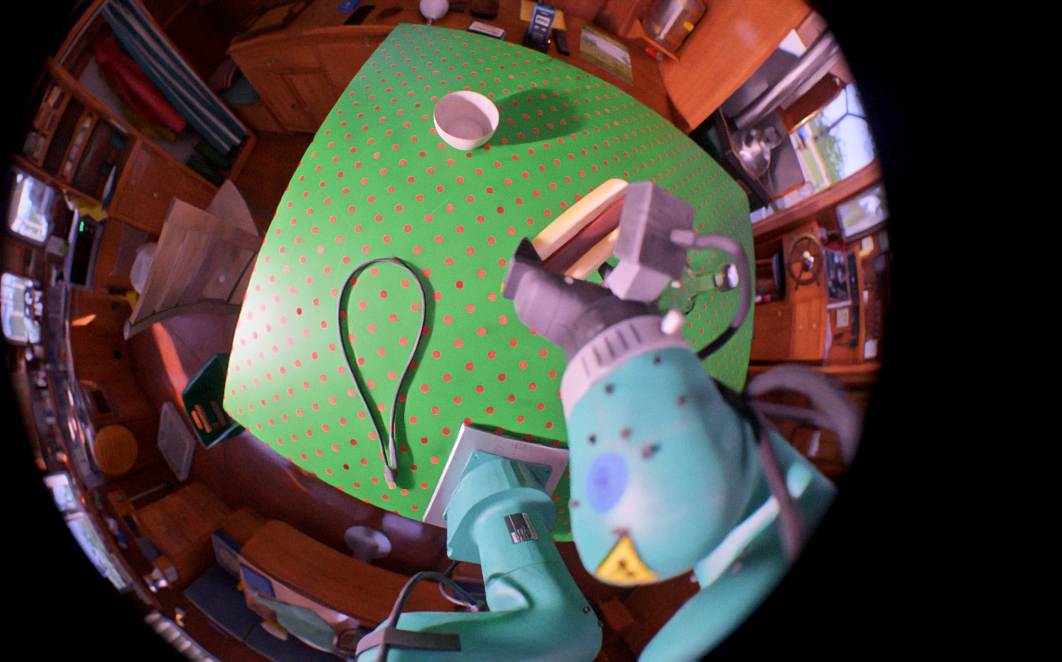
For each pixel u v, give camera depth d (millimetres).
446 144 392
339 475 302
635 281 113
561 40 577
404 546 991
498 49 441
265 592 316
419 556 974
